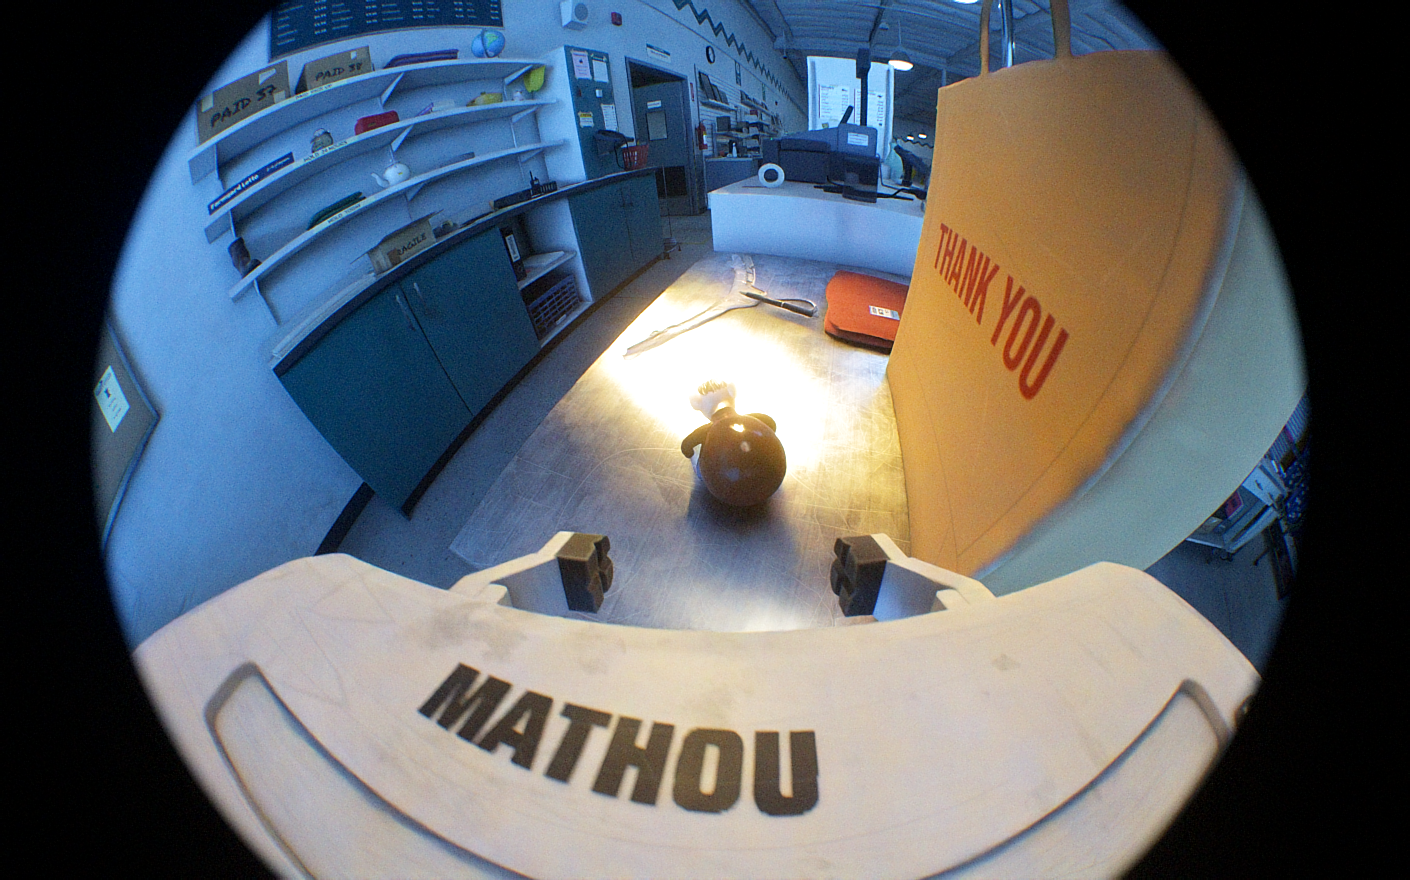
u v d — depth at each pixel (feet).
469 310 4.133
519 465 1.062
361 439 2.898
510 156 4.703
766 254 2.285
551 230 5.866
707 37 9.032
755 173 13.796
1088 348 0.232
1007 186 0.342
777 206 1.993
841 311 1.489
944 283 0.696
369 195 2.671
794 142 2.377
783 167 2.616
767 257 2.234
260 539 1.981
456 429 4.418
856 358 1.327
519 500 0.965
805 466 0.979
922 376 0.857
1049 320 0.309
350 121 1.615
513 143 4.722
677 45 7.637
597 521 0.904
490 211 4.608
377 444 3.141
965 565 0.482
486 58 2.432
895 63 11.634
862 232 1.911
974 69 11.996
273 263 1.466
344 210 2.015
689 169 12.658
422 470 3.906
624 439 1.106
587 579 0.261
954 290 0.640
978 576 0.433
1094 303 0.209
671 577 0.785
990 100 0.279
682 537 0.858
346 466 3.597
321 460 3.128
